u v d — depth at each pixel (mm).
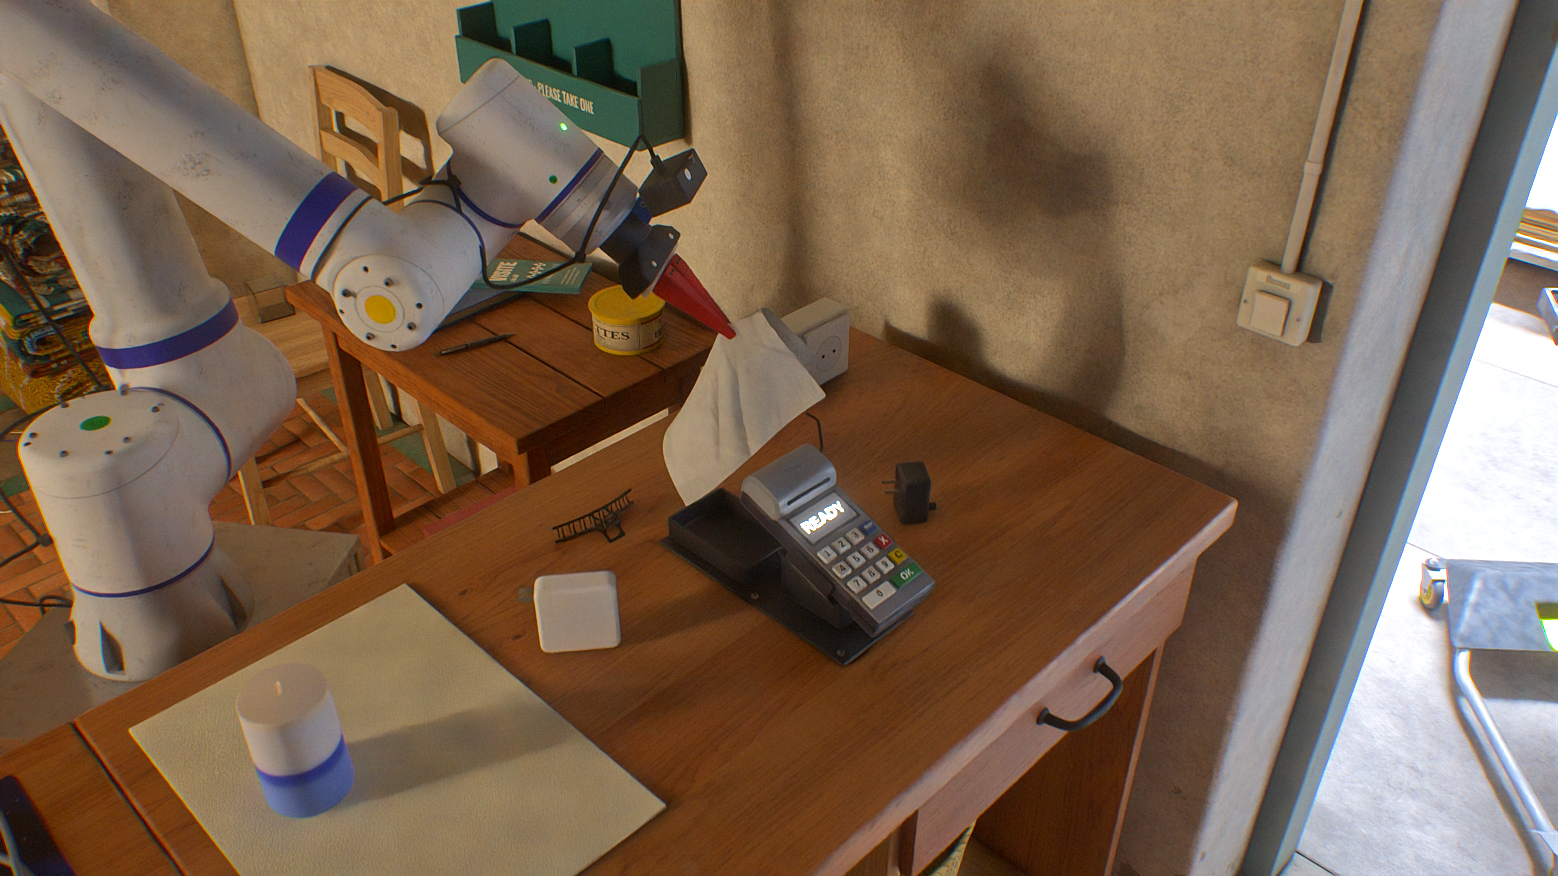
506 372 2017
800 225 1901
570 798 1086
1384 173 1256
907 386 1671
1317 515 1548
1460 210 1442
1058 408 1682
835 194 1821
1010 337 1693
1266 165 1339
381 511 2536
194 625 1406
